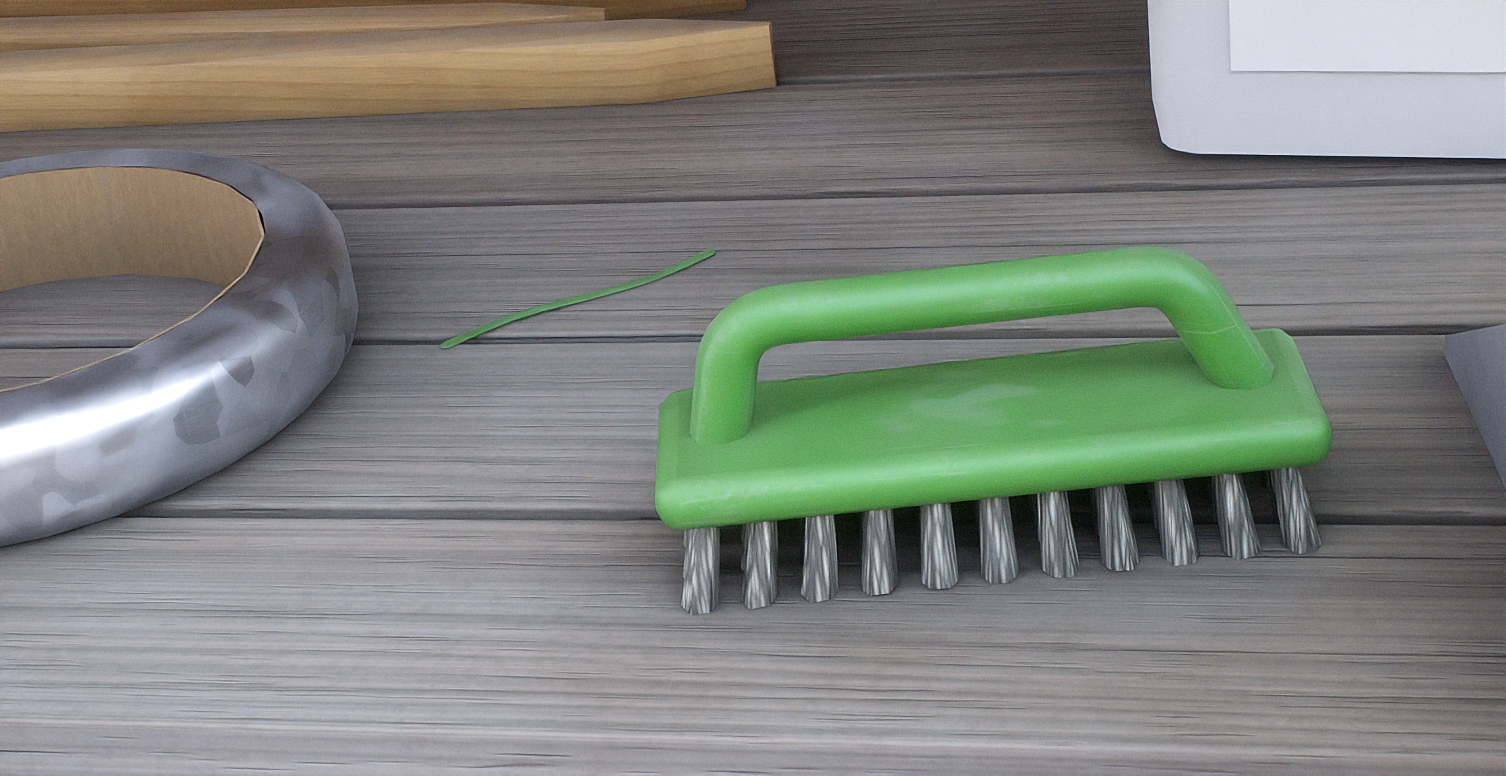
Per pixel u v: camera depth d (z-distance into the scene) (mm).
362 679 655
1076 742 598
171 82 1013
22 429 718
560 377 791
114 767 658
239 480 756
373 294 860
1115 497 652
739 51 977
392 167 956
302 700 650
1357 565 650
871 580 660
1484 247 798
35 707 661
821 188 896
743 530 692
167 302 872
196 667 669
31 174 881
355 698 648
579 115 982
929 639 642
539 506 724
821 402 677
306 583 700
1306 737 590
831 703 623
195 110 1017
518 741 628
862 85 976
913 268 831
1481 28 820
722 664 643
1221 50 853
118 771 658
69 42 1055
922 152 913
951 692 621
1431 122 844
